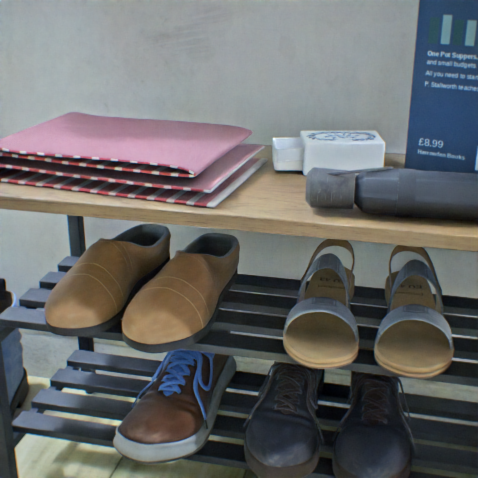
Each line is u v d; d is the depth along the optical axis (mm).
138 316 907
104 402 1112
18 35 1142
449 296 1059
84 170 901
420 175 787
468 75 893
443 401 1117
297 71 1063
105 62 1125
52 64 1147
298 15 1034
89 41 1119
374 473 904
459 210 779
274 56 1063
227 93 1099
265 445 945
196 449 996
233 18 1057
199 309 941
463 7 870
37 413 1086
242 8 1049
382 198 786
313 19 1032
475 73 888
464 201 773
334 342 911
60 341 1317
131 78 1125
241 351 925
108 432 1045
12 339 1220
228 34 1067
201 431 1008
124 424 983
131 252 1041
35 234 1267
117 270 1005
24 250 1284
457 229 777
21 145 917
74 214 861
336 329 944
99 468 1127
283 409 1003
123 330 926
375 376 1022
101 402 1112
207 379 1058
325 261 970
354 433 966
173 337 906
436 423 1066
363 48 1030
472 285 1118
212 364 1071
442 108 921
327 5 1020
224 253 1142
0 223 1275
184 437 981
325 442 1026
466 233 766
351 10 1016
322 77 1058
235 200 860
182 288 951
